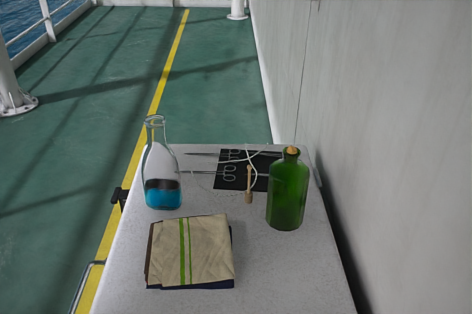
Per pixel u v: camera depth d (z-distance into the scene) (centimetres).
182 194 96.3
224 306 70.6
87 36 388.2
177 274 74.6
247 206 93.1
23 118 248.4
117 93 281.2
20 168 204.2
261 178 101.6
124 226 86.8
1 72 242.2
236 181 100.4
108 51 353.5
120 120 248.5
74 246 160.4
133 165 208.0
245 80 304.7
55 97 274.0
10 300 139.0
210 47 367.5
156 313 69.1
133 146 223.6
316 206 93.5
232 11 450.1
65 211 177.7
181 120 249.9
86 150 219.3
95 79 301.1
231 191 97.6
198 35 397.3
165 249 79.2
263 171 104.2
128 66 324.4
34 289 142.9
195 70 319.8
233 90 289.0
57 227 169.2
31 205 180.6
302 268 78.0
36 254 156.6
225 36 396.2
